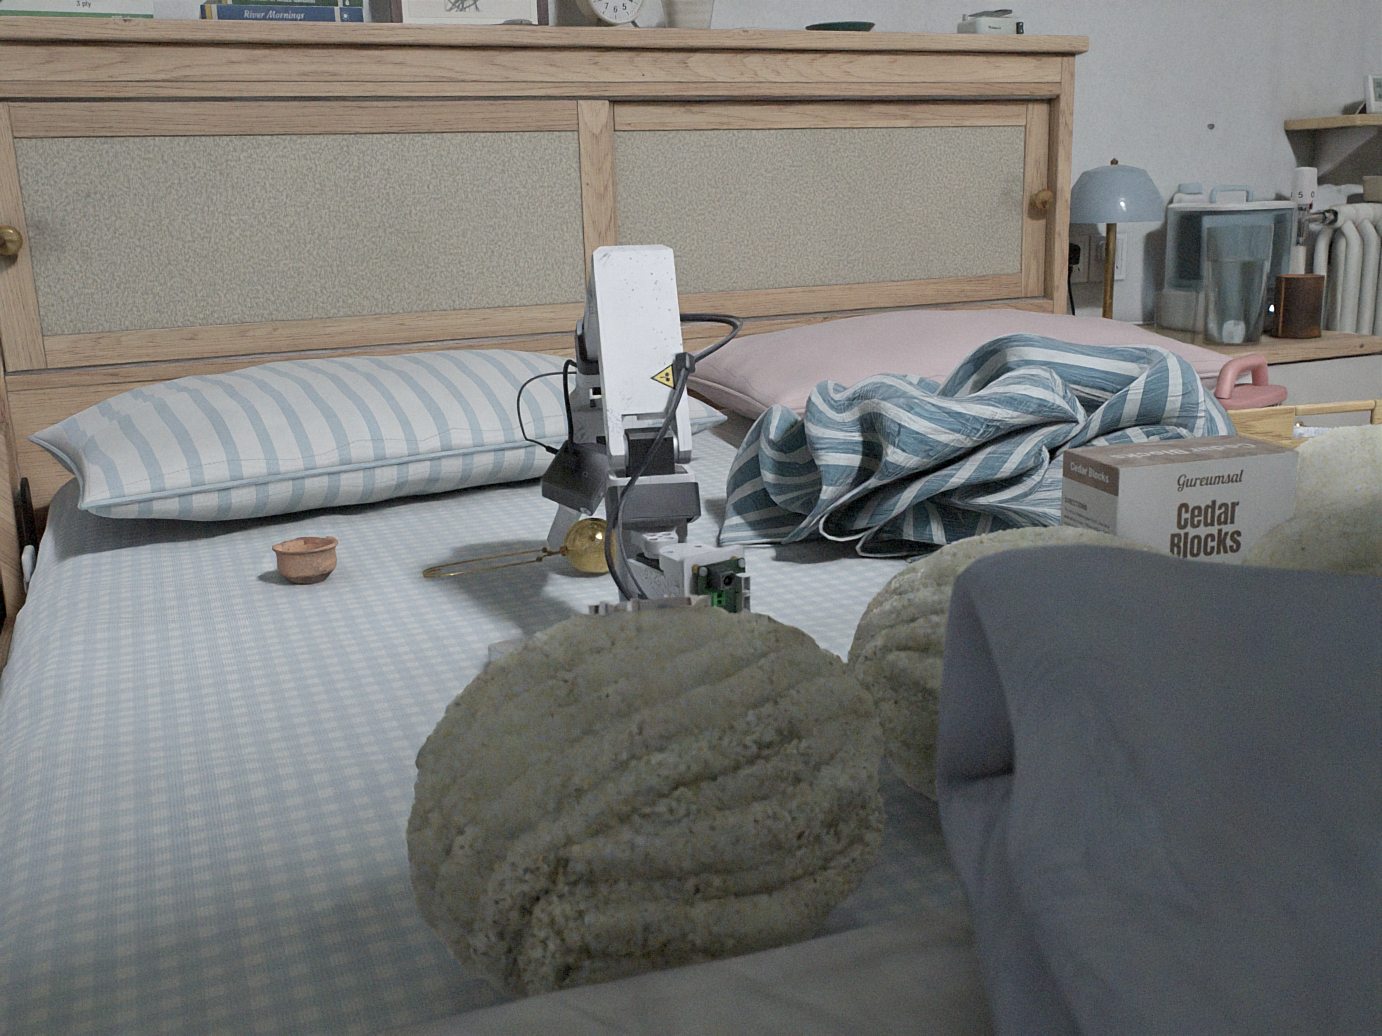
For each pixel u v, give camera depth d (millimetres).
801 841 452
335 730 770
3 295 1559
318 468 1226
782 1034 268
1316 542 650
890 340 1592
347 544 1186
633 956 436
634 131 1837
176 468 1160
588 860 422
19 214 1548
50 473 1614
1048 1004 238
